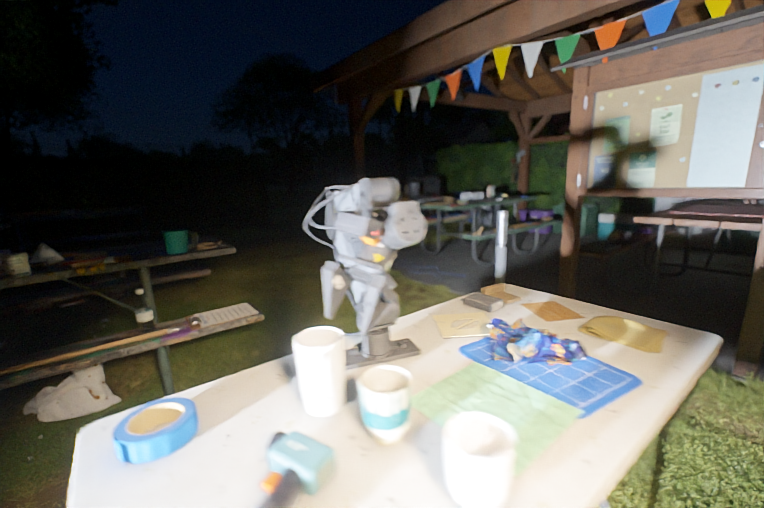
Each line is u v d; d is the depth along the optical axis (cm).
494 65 605.1
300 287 378.1
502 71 286.7
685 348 79.2
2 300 232.9
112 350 154.8
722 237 448.0
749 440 149.1
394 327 96.5
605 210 633.4
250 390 70.1
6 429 175.1
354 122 451.9
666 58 197.2
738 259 423.8
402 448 53.6
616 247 301.5
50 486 140.4
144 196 749.0
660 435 148.7
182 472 50.8
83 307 348.3
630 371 71.2
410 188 632.4
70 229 687.8
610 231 561.2
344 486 47.4
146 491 47.9
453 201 491.4
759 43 169.2
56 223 669.2
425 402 63.8
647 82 203.1
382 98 474.3
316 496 46.0
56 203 670.0
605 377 69.0
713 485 125.2
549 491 45.4
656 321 93.5
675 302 299.6
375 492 46.3
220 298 350.7
